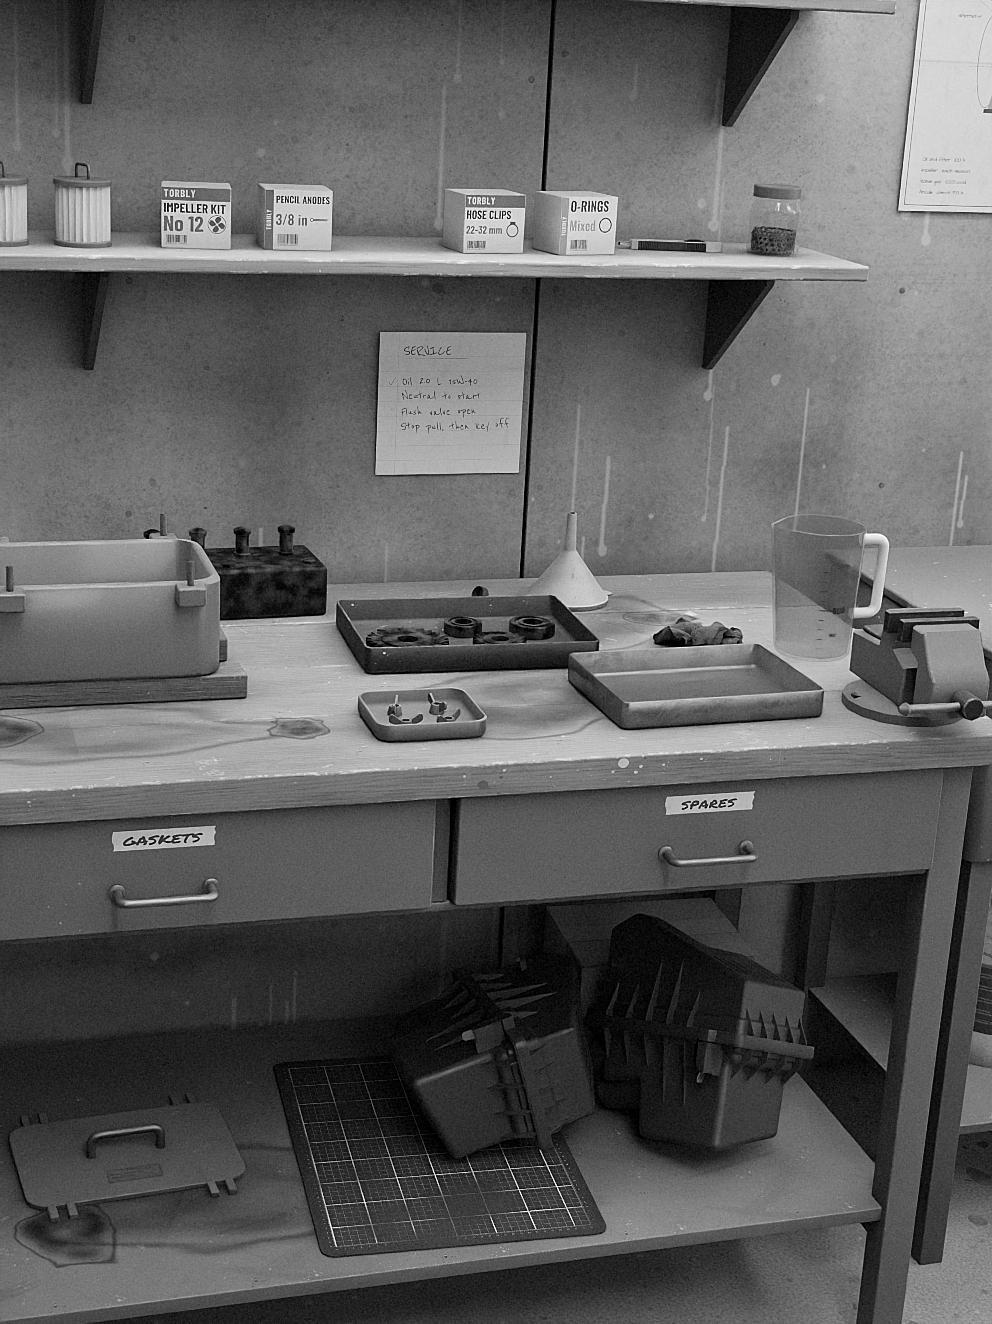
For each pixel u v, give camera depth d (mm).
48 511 2812
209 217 2577
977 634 2427
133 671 2390
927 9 2945
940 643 2411
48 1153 2692
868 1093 3413
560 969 2873
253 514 2895
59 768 2202
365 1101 2868
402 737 2325
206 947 3077
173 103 2696
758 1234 2642
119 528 2847
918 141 3003
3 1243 2512
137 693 2405
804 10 2899
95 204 2531
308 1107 2844
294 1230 2569
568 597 2860
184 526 2872
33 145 2662
